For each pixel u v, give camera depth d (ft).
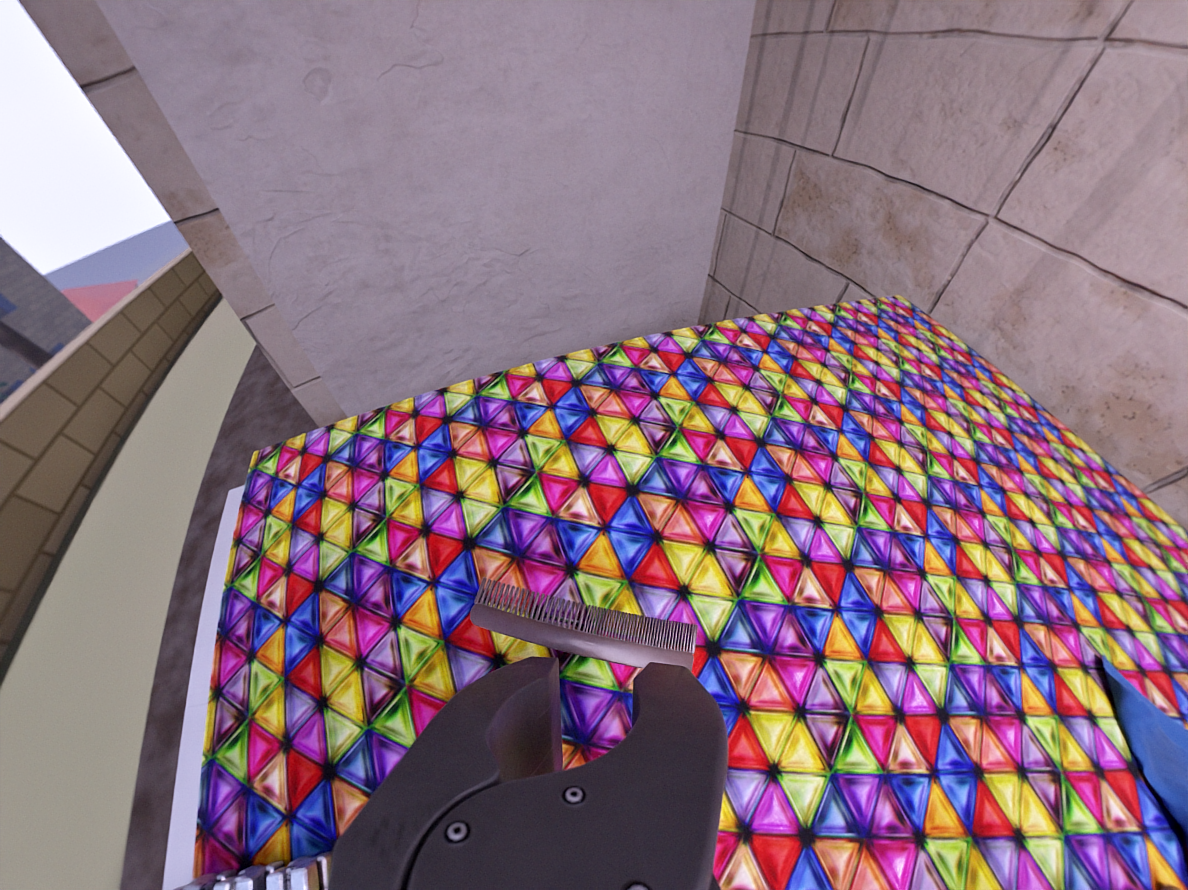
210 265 1.954
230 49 1.178
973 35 1.034
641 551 0.954
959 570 0.834
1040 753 0.491
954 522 0.942
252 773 0.535
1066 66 0.805
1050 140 0.984
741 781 0.582
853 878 0.425
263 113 1.497
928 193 1.657
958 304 1.768
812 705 0.669
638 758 0.208
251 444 5.010
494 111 2.152
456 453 1.166
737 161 3.060
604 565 0.931
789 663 0.741
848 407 1.293
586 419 1.253
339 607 0.829
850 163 2.055
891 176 1.828
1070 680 0.575
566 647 0.786
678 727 0.244
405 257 2.767
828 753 0.594
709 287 4.406
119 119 1.107
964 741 0.549
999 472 1.062
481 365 4.043
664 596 0.874
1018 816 0.425
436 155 2.244
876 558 0.894
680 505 1.040
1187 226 0.678
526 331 3.958
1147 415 0.966
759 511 1.018
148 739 2.208
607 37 1.954
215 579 0.846
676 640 0.802
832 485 1.064
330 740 0.613
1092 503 0.930
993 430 1.213
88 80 0.923
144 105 1.134
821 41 1.725
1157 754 0.409
